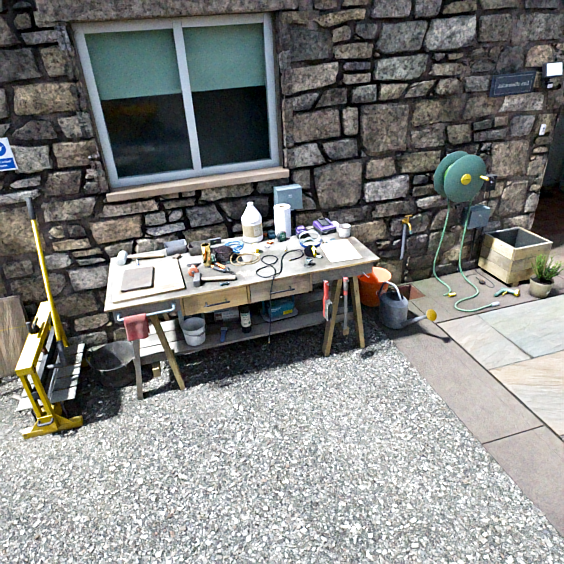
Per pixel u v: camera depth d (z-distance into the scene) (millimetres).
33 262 3149
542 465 2344
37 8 2483
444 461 2406
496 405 2735
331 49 3020
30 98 2661
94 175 2962
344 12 2908
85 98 2765
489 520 2105
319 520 2161
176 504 2287
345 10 2905
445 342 3316
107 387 3117
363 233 3767
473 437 2538
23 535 2190
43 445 2689
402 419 2687
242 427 2707
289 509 2216
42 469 2532
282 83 3018
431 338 3370
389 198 3662
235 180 3204
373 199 3625
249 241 3231
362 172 3539
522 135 3733
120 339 3606
